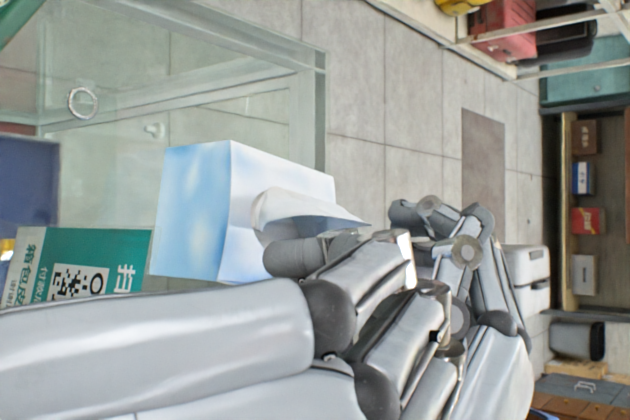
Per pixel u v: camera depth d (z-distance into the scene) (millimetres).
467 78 3306
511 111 3892
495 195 3625
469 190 3300
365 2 2451
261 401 106
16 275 324
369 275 133
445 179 3057
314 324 111
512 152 3898
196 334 102
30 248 321
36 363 95
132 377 98
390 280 138
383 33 2566
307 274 187
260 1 1931
